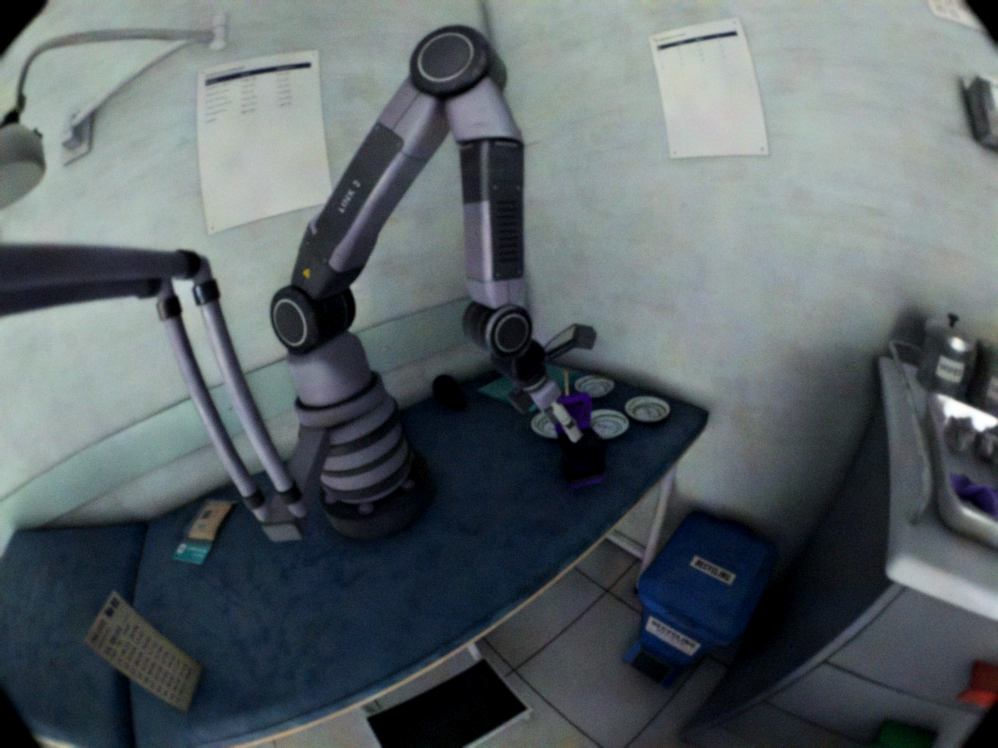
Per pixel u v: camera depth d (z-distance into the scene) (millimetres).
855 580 188
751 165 447
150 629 181
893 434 205
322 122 583
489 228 300
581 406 561
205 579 377
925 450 131
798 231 429
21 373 221
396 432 505
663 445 603
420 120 266
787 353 525
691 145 516
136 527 448
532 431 713
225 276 565
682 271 659
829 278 411
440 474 620
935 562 76
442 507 542
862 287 361
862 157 269
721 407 687
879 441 297
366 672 282
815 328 463
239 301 600
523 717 589
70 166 212
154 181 389
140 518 491
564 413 447
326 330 412
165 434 524
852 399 427
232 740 154
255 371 648
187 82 340
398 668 296
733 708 277
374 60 590
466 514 523
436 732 495
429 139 293
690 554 643
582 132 696
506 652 827
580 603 956
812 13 175
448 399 828
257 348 651
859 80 194
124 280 129
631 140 614
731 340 621
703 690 572
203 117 405
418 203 799
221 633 291
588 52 565
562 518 489
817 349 470
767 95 350
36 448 261
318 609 359
